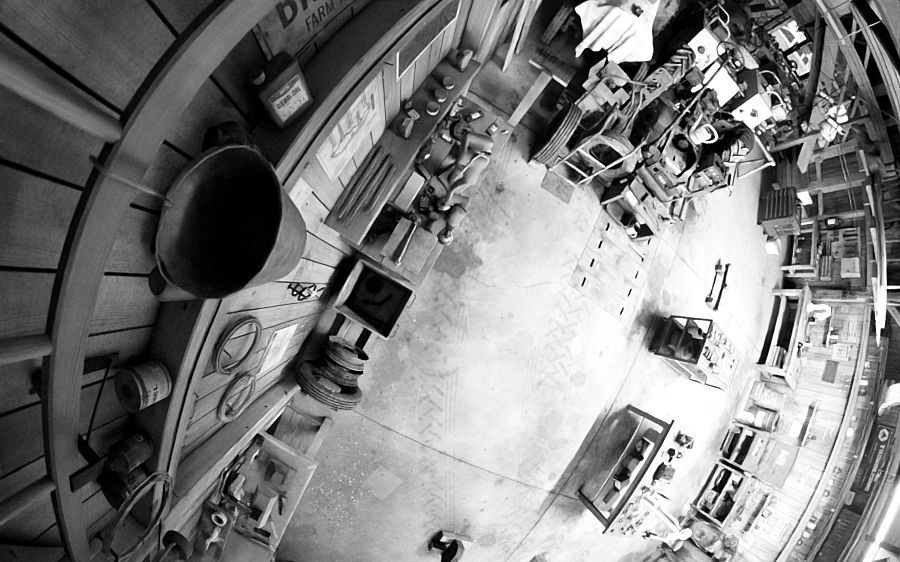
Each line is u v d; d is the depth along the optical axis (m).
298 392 2.708
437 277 2.944
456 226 1.771
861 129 1.409
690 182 3.355
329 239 1.794
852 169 2.614
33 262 0.170
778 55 3.326
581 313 3.213
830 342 2.710
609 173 3.088
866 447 1.295
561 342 3.171
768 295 4.045
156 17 0.197
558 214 3.165
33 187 0.136
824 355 2.807
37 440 0.174
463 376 2.988
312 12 0.502
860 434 1.512
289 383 2.372
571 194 3.190
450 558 2.683
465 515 2.997
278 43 0.487
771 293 4.074
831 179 3.259
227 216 0.556
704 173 2.694
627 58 2.543
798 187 3.746
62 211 0.208
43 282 0.198
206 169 0.420
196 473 0.930
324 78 0.640
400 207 1.926
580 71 3.257
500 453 3.060
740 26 2.385
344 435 2.783
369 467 2.821
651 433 2.998
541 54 1.439
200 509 1.317
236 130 0.468
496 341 3.045
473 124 2.123
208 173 0.431
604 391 3.281
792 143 3.483
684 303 3.521
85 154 0.214
